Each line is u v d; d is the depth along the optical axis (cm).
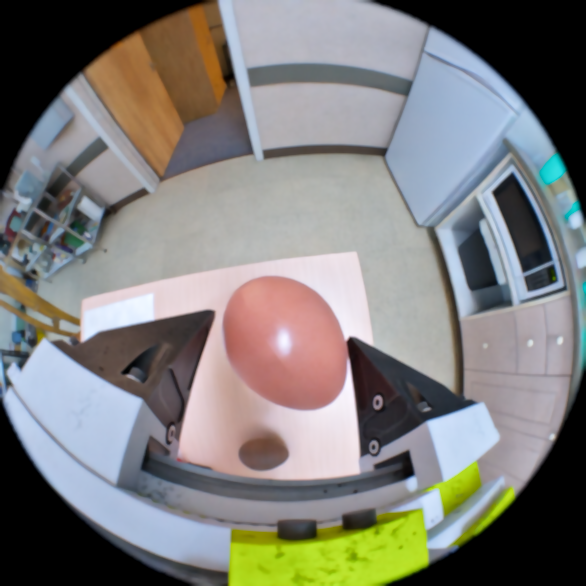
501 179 36.6
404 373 6.8
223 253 113.0
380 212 114.3
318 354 7.5
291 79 62.4
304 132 106.3
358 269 31.9
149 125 92.7
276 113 88.3
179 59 65.4
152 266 114.6
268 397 8.1
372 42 30.1
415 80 45.0
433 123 54.6
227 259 112.0
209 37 64.5
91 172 76.9
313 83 66.2
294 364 7.2
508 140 20.4
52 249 85.1
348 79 60.4
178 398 5.2
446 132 50.1
